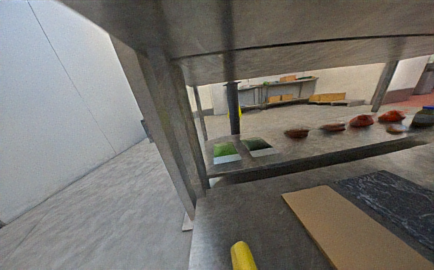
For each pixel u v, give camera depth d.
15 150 0.708
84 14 0.116
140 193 0.754
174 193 0.712
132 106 2.012
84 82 1.246
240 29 0.199
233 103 1.108
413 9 0.179
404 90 1.999
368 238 0.219
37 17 0.886
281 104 3.964
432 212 0.239
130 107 1.956
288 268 0.210
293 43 0.305
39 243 0.496
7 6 0.715
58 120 0.972
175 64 0.324
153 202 0.665
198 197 0.406
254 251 0.244
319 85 3.127
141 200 0.692
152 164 1.134
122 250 0.442
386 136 0.602
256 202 0.359
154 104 0.289
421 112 0.636
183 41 0.210
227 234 0.284
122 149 1.647
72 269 0.392
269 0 0.141
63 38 1.078
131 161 1.278
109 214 0.620
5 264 0.415
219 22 0.172
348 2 0.156
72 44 1.159
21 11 0.789
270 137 0.849
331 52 0.423
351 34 0.273
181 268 0.370
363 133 0.680
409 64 1.787
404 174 0.354
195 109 3.884
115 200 0.721
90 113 1.269
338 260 0.199
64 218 0.627
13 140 0.705
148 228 0.518
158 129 0.316
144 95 0.275
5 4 0.706
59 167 0.931
